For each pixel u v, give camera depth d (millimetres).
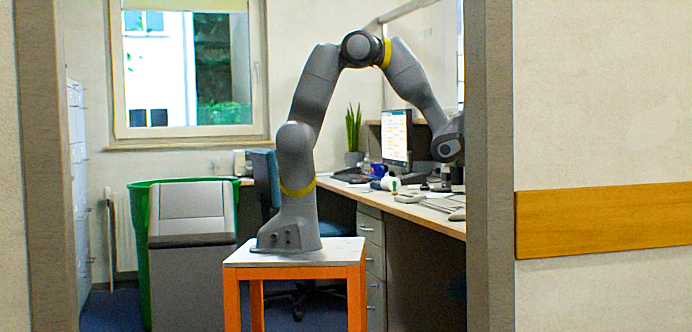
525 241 1824
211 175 4848
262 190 3985
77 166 4018
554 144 1856
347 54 1990
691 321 2016
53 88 1494
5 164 1488
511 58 1793
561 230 1853
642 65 1919
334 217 4555
